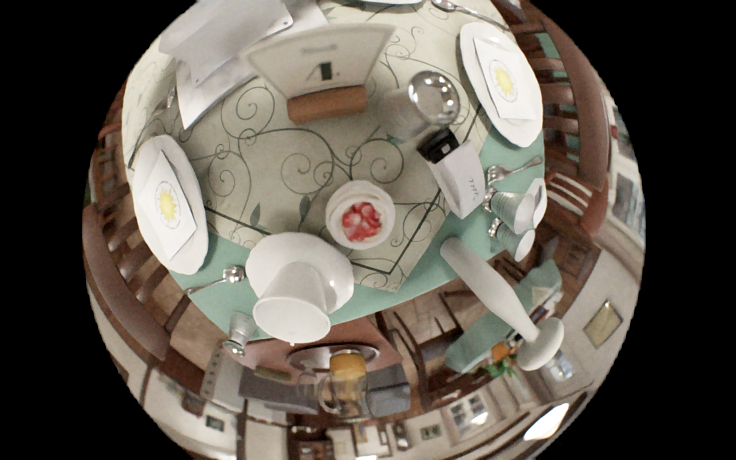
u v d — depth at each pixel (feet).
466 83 0.437
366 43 0.167
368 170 0.559
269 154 0.478
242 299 0.725
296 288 0.462
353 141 0.509
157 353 0.309
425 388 2.519
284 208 0.567
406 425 7.821
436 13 0.253
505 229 0.676
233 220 0.546
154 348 0.307
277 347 1.218
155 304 3.176
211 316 0.762
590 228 0.574
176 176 0.382
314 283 0.546
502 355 1.904
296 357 1.309
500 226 0.719
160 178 0.352
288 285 0.464
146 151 0.245
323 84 0.317
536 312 1.922
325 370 1.491
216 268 0.623
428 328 5.692
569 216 0.839
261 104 0.395
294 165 0.511
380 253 0.714
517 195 0.496
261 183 0.513
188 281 0.624
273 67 0.178
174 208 0.429
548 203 1.099
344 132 0.491
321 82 0.303
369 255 0.710
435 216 0.679
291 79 0.247
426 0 0.206
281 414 4.039
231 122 0.394
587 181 0.391
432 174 0.597
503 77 0.387
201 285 0.649
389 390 3.221
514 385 5.986
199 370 6.490
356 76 0.303
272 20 0.192
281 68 0.191
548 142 1.420
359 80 0.329
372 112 0.473
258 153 0.467
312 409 3.276
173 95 0.215
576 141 0.919
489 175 0.603
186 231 0.483
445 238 0.744
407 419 8.334
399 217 0.655
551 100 0.426
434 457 3.940
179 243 0.495
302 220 0.598
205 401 4.971
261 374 1.341
